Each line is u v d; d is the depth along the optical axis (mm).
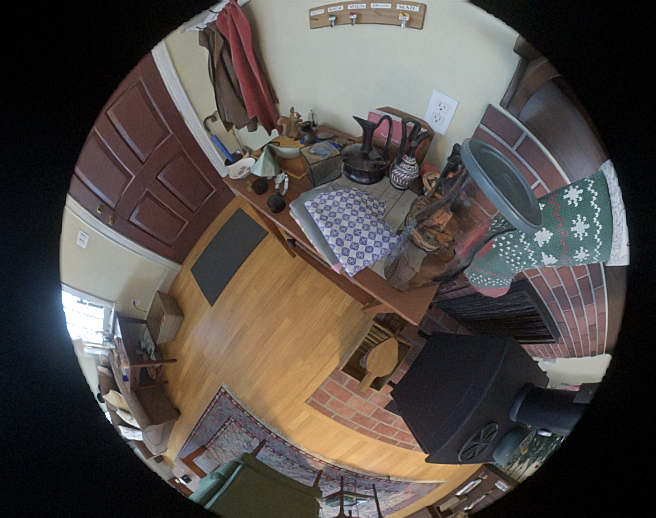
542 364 477
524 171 185
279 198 340
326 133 456
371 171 333
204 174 913
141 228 573
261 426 713
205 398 734
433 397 435
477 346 433
